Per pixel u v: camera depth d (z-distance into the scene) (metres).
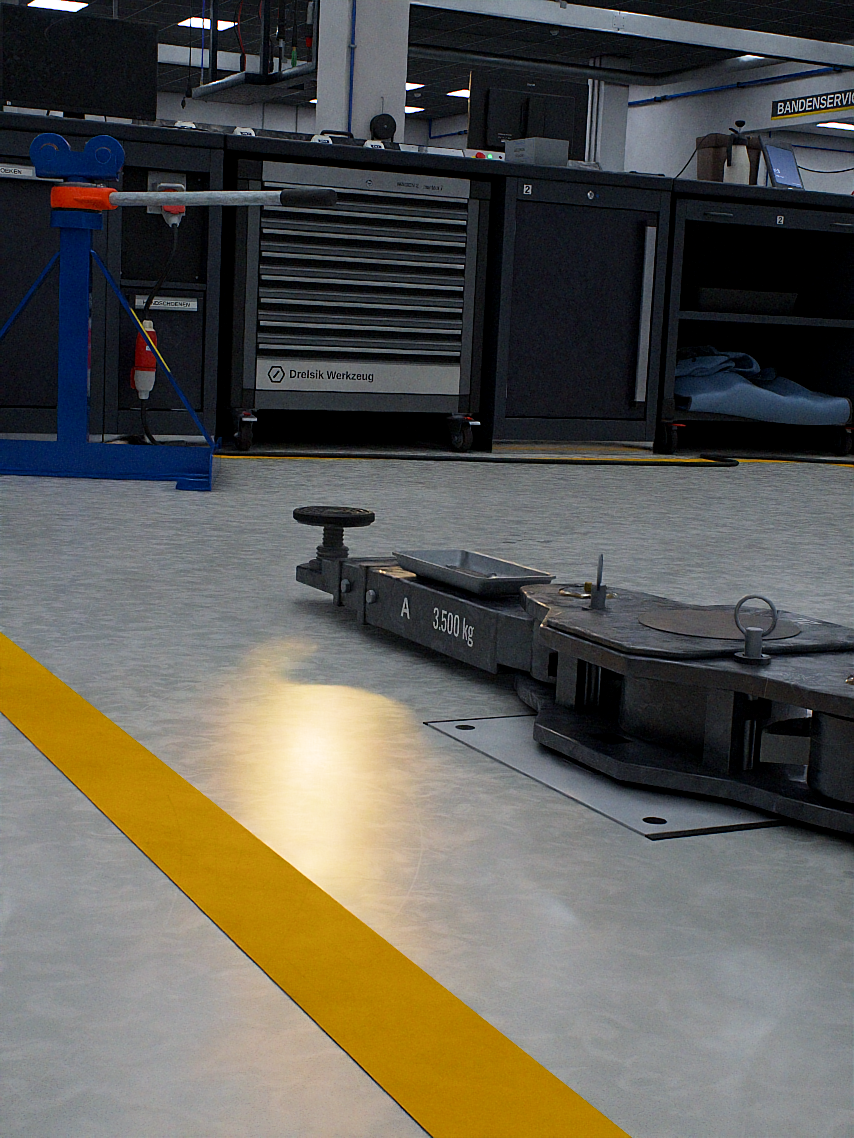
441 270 5.754
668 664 1.564
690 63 21.407
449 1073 0.978
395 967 1.136
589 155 21.417
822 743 1.492
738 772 1.577
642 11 18.135
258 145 5.354
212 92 11.033
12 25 5.543
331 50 9.283
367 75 9.204
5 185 5.048
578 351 6.019
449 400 5.821
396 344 5.698
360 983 1.105
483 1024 1.049
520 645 1.979
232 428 6.146
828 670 1.556
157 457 4.446
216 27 11.321
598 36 19.779
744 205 6.247
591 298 6.011
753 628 1.577
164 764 1.621
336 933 1.194
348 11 9.101
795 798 1.496
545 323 5.942
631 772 1.593
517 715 1.894
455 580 2.120
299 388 5.564
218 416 6.115
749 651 1.573
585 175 5.898
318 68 9.449
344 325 5.599
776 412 6.379
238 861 1.342
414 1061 0.992
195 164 5.286
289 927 1.201
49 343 5.177
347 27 9.113
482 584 2.066
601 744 1.661
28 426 5.175
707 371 6.422
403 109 9.328
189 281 5.389
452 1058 0.998
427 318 5.740
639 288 6.094
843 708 1.452
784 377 6.995
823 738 1.491
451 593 2.123
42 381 5.184
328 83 9.330
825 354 6.761
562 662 1.821
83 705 1.848
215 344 5.401
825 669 1.560
